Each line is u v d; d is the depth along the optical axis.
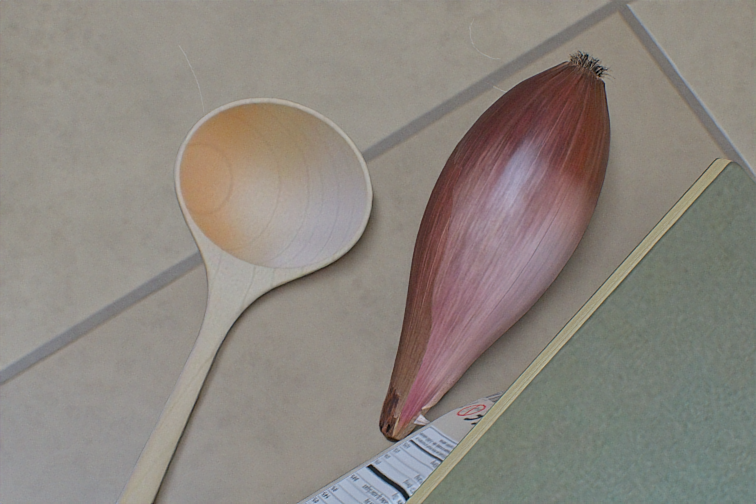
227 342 0.473
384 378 0.472
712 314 0.412
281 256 0.475
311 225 0.478
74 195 0.483
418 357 0.459
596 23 0.500
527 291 0.457
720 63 0.497
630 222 0.485
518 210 0.450
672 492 0.416
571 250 0.462
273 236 0.479
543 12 0.500
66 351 0.472
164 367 0.471
